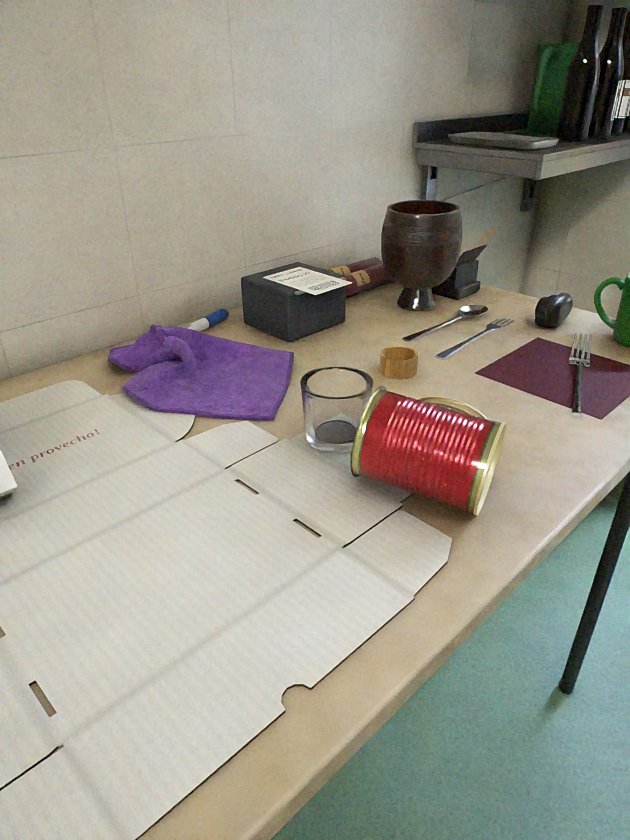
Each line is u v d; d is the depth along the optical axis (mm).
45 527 522
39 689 389
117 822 317
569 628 1366
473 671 1270
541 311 902
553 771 1087
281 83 915
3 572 475
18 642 417
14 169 702
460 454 496
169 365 768
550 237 1622
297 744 357
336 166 1057
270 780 339
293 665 401
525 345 861
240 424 671
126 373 790
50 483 577
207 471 593
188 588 460
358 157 1086
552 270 1652
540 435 654
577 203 1539
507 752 1119
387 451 519
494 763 1101
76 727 363
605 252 1534
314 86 961
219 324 938
